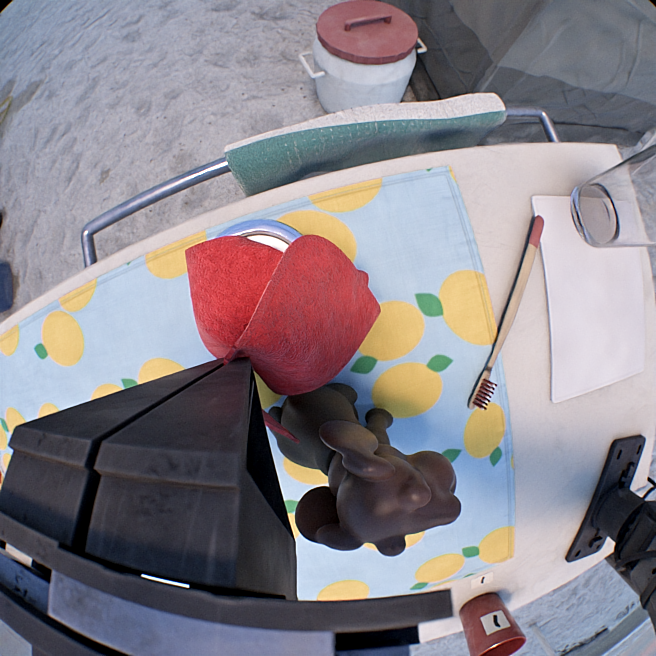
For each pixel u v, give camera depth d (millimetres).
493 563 297
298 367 153
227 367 110
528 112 255
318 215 257
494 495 285
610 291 259
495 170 251
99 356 271
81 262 1046
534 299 264
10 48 820
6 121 938
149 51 935
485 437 277
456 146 314
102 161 1000
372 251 260
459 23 530
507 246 259
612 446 277
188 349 269
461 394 273
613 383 273
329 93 837
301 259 154
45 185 1004
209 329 174
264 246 166
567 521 293
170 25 916
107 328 268
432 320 266
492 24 442
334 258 168
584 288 259
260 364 166
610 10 194
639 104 549
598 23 253
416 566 295
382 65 664
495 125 264
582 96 588
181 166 1009
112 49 920
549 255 256
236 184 1019
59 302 265
